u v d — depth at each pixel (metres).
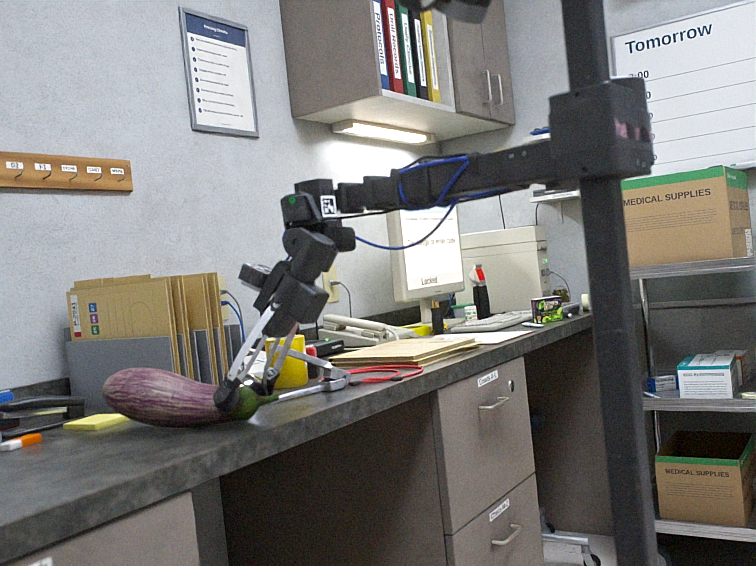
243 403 1.127
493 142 2.848
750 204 2.383
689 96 2.447
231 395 1.106
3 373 1.429
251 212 2.035
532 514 1.843
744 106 2.361
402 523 1.570
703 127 2.431
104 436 1.158
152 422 1.115
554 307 2.212
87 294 1.479
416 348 1.688
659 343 2.570
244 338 1.850
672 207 2.002
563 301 2.660
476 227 2.915
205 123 1.911
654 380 2.220
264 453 1.067
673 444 2.317
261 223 2.065
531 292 2.579
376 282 2.518
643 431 0.851
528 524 1.819
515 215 2.822
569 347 2.478
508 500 1.734
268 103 2.128
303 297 1.068
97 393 1.468
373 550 1.617
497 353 1.737
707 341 2.485
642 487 0.838
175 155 1.826
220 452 0.997
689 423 2.536
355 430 1.619
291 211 1.070
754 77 2.340
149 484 0.899
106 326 1.454
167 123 1.813
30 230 1.497
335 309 2.316
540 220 2.770
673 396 2.135
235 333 1.499
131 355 1.403
